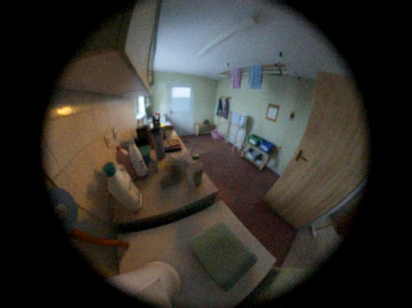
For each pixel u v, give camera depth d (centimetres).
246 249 14.2
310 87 65.4
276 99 143.3
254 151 230.4
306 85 70.9
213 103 340.8
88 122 15.5
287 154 149.5
